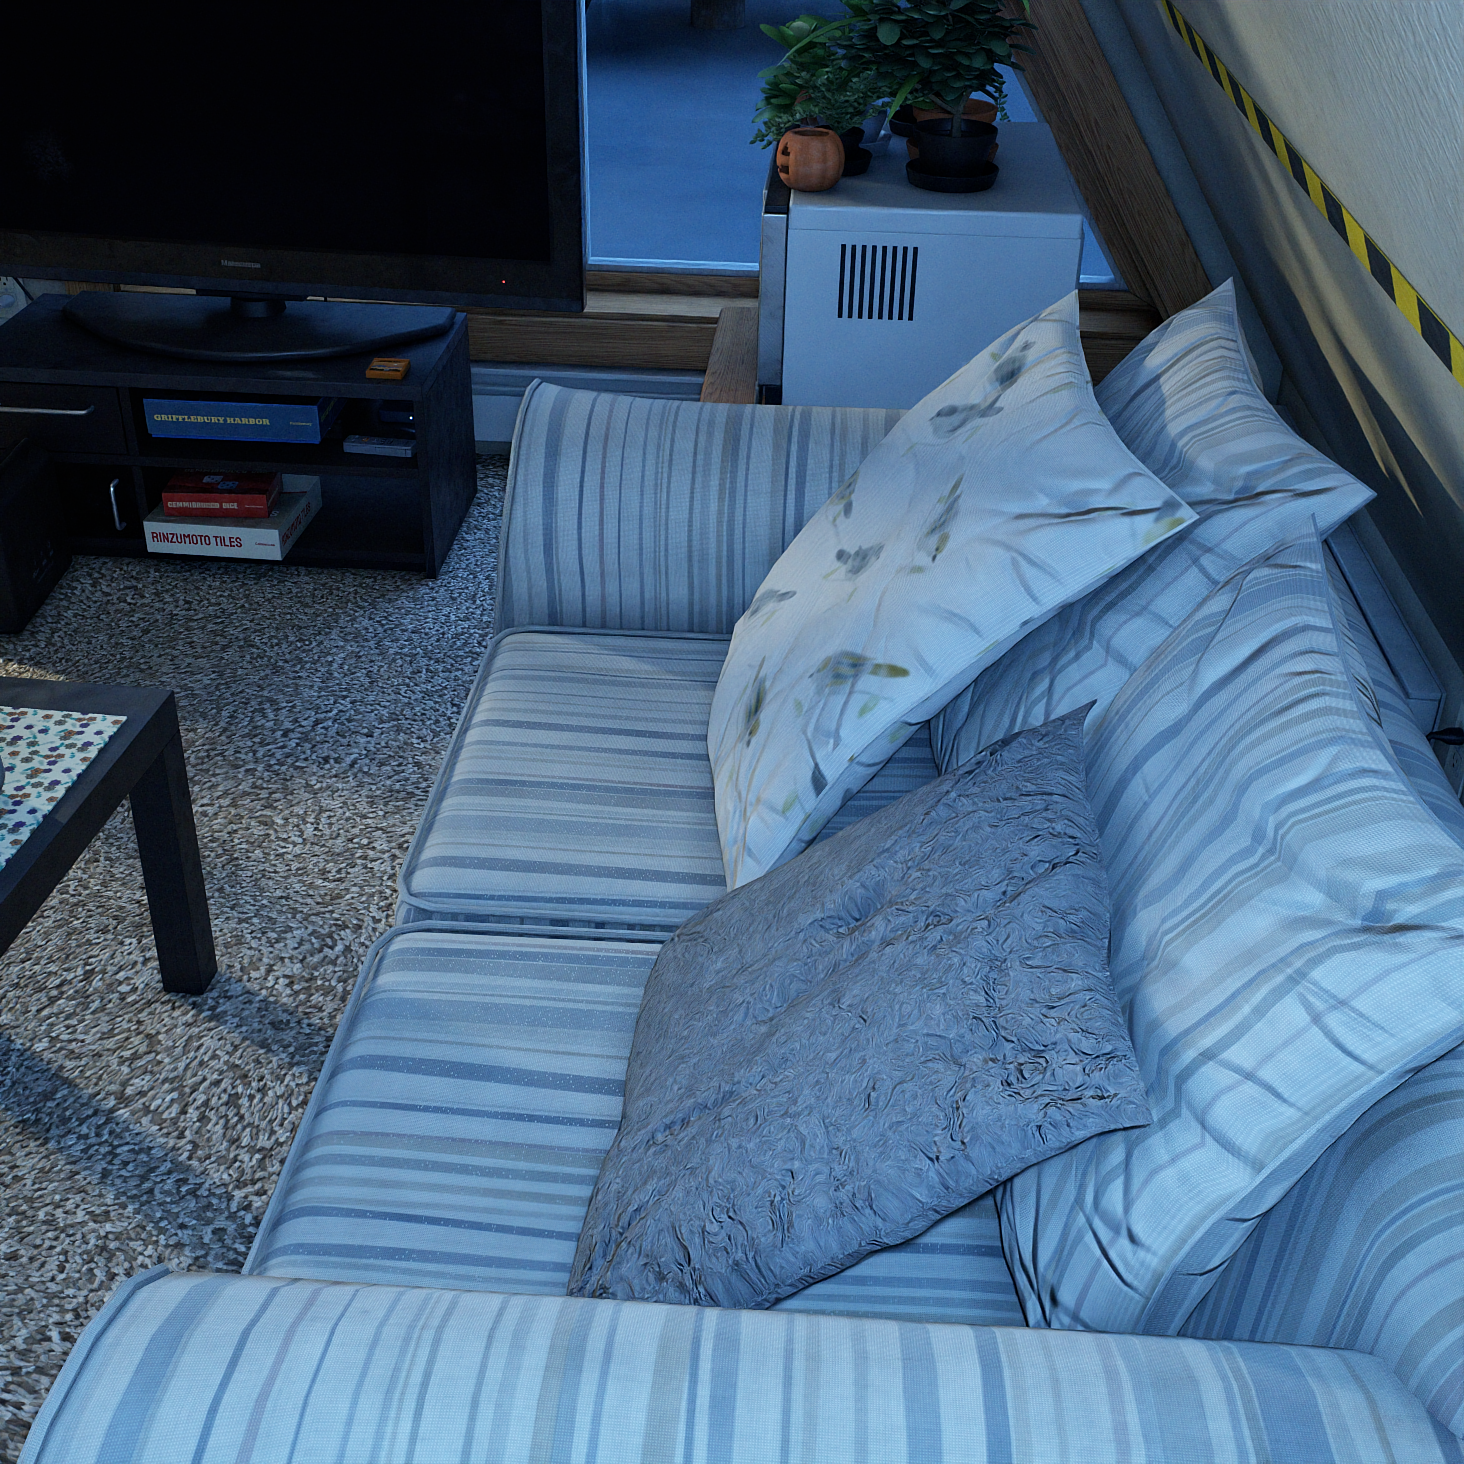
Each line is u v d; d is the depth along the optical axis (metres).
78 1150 1.974
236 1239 1.867
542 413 2.097
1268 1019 0.998
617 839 1.733
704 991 1.332
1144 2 2.330
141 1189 1.925
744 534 2.043
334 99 3.012
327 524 3.279
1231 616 1.286
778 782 1.580
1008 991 1.095
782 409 2.117
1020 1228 1.165
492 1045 1.477
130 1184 1.931
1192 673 1.272
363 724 2.764
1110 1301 1.073
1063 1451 0.890
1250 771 1.107
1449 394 1.109
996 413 1.673
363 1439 0.888
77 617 3.048
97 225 3.172
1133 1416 0.909
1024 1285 1.165
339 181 3.081
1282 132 1.357
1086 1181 1.091
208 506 3.140
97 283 3.564
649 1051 1.341
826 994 1.205
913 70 2.230
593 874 1.681
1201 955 1.062
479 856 1.702
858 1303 1.249
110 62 3.027
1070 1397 0.919
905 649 1.517
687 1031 1.304
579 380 3.611
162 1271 1.034
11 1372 1.723
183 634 3.004
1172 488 1.506
